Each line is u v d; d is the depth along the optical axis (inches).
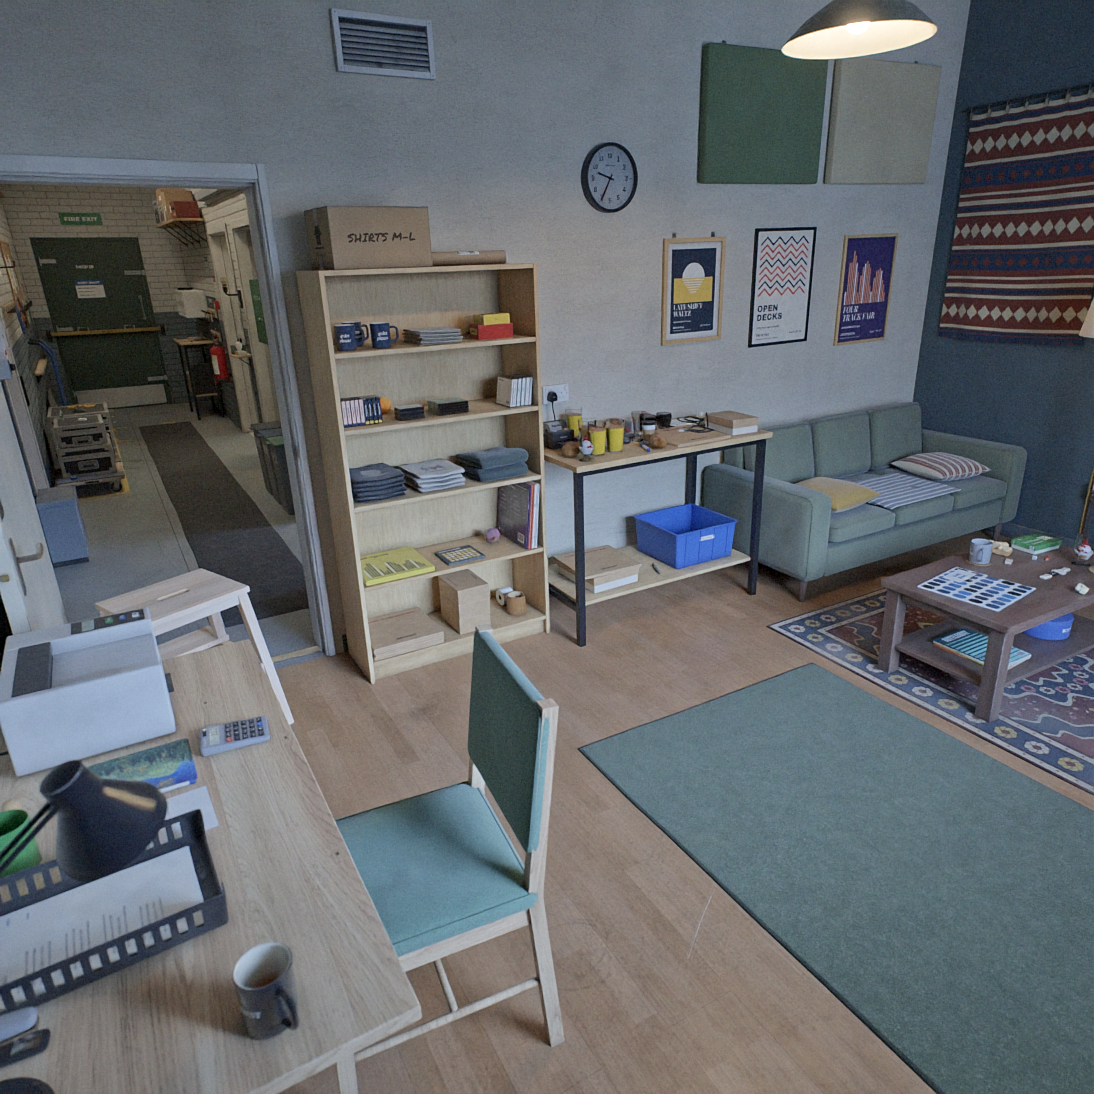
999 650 116.66
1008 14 174.28
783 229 171.98
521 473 141.37
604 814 103.73
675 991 78.98
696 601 165.68
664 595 169.09
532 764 63.58
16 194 370.79
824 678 134.19
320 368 124.32
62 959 49.42
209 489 260.75
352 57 120.86
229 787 65.09
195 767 67.86
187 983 47.69
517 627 151.17
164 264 407.00
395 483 130.38
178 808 62.76
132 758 69.42
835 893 89.90
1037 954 81.98
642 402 167.46
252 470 284.06
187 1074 42.47
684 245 160.75
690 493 178.54
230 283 328.26
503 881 67.91
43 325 389.60
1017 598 122.44
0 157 104.49
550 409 156.71
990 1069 70.99
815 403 193.55
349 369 133.70
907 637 136.03
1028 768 110.50
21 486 106.27
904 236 191.94
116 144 110.38
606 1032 75.15
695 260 163.13
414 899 66.00
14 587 84.00
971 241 188.40
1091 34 161.97
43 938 51.01
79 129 107.99
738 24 152.97
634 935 85.44
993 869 92.83
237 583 120.00
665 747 116.89
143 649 76.33
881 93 171.91
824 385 193.27
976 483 181.49
